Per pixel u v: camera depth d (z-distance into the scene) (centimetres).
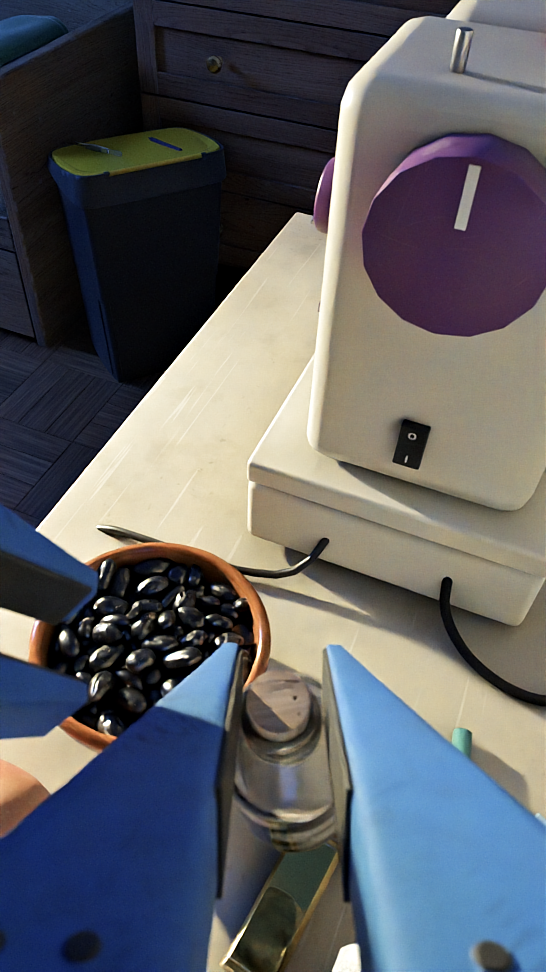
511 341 31.5
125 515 47.9
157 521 47.7
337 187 30.3
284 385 57.1
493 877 10.2
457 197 26.0
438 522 38.8
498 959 8.7
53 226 167.8
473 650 41.9
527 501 39.9
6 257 165.1
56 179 143.7
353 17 138.0
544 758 37.8
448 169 25.5
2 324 181.2
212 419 54.3
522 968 8.6
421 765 13.3
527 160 25.6
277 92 153.7
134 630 37.1
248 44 149.5
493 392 33.6
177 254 154.9
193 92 160.1
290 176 165.1
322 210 34.5
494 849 10.8
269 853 34.4
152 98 164.7
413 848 10.9
